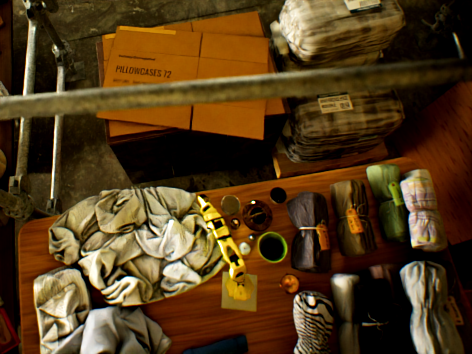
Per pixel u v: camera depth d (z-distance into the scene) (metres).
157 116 2.144
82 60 3.369
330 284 1.838
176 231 1.892
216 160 2.634
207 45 2.283
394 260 1.852
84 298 1.877
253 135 2.048
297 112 2.308
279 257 1.852
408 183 1.814
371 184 1.970
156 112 2.155
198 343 1.816
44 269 2.022
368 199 1.978
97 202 2.033
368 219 1.862
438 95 2.909
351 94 2.275
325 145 2.479
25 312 1.951
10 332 1.931
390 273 1.719
